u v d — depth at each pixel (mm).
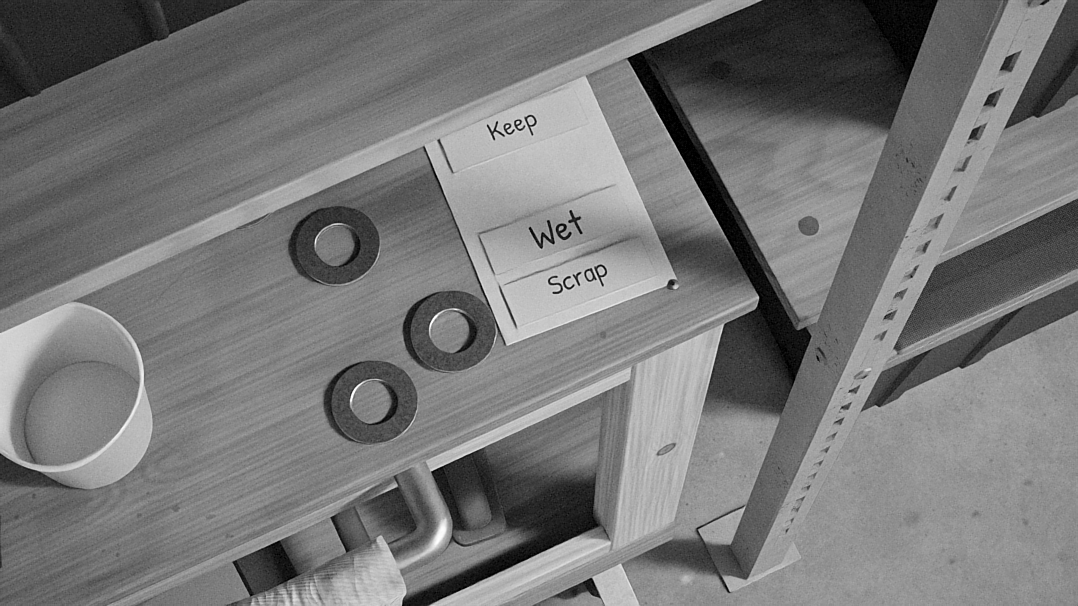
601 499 1594
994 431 1924
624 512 1563
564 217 1160
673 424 1374
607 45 756
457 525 1654
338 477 1108
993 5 803
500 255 1152
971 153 954
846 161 1301
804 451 1442
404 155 1178
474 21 760
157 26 725
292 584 1136
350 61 754
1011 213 1287
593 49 755
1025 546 1882
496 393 1125
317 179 744
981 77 858
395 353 1134
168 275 1152
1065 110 1314
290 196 747
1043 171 1298
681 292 1146
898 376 1806
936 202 1003
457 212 1163
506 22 760
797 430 1435
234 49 757
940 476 1908
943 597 1866
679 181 1170
